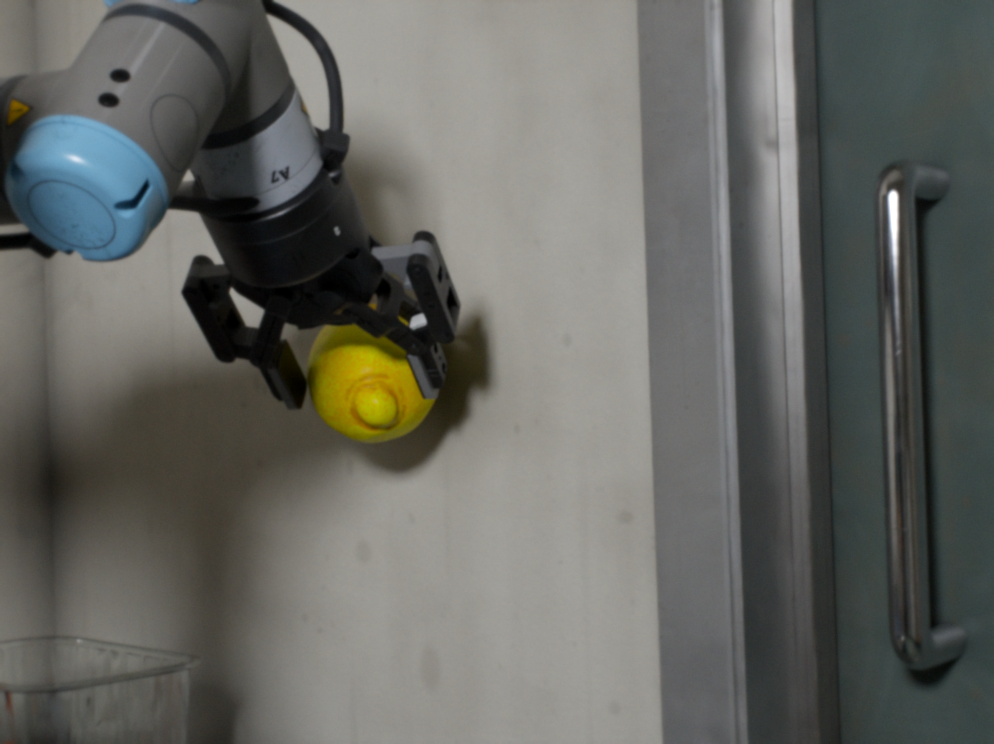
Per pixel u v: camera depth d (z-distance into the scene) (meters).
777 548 0.879
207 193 0.792
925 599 0.823
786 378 0.892
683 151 0.858
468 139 0.959
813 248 0.897
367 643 1.016
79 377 1.191
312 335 1.042
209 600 1.107
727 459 0.849
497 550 0.950
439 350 0.896
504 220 0.943
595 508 0.907
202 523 1.110
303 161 0.785
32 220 0.674
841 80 0.900
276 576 1.066
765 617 0.867
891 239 0.823
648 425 0.884
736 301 0.854
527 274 0.934
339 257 0.817
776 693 0.873
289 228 0.791
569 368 0.916
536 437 0.931
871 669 0.894
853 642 0.900
